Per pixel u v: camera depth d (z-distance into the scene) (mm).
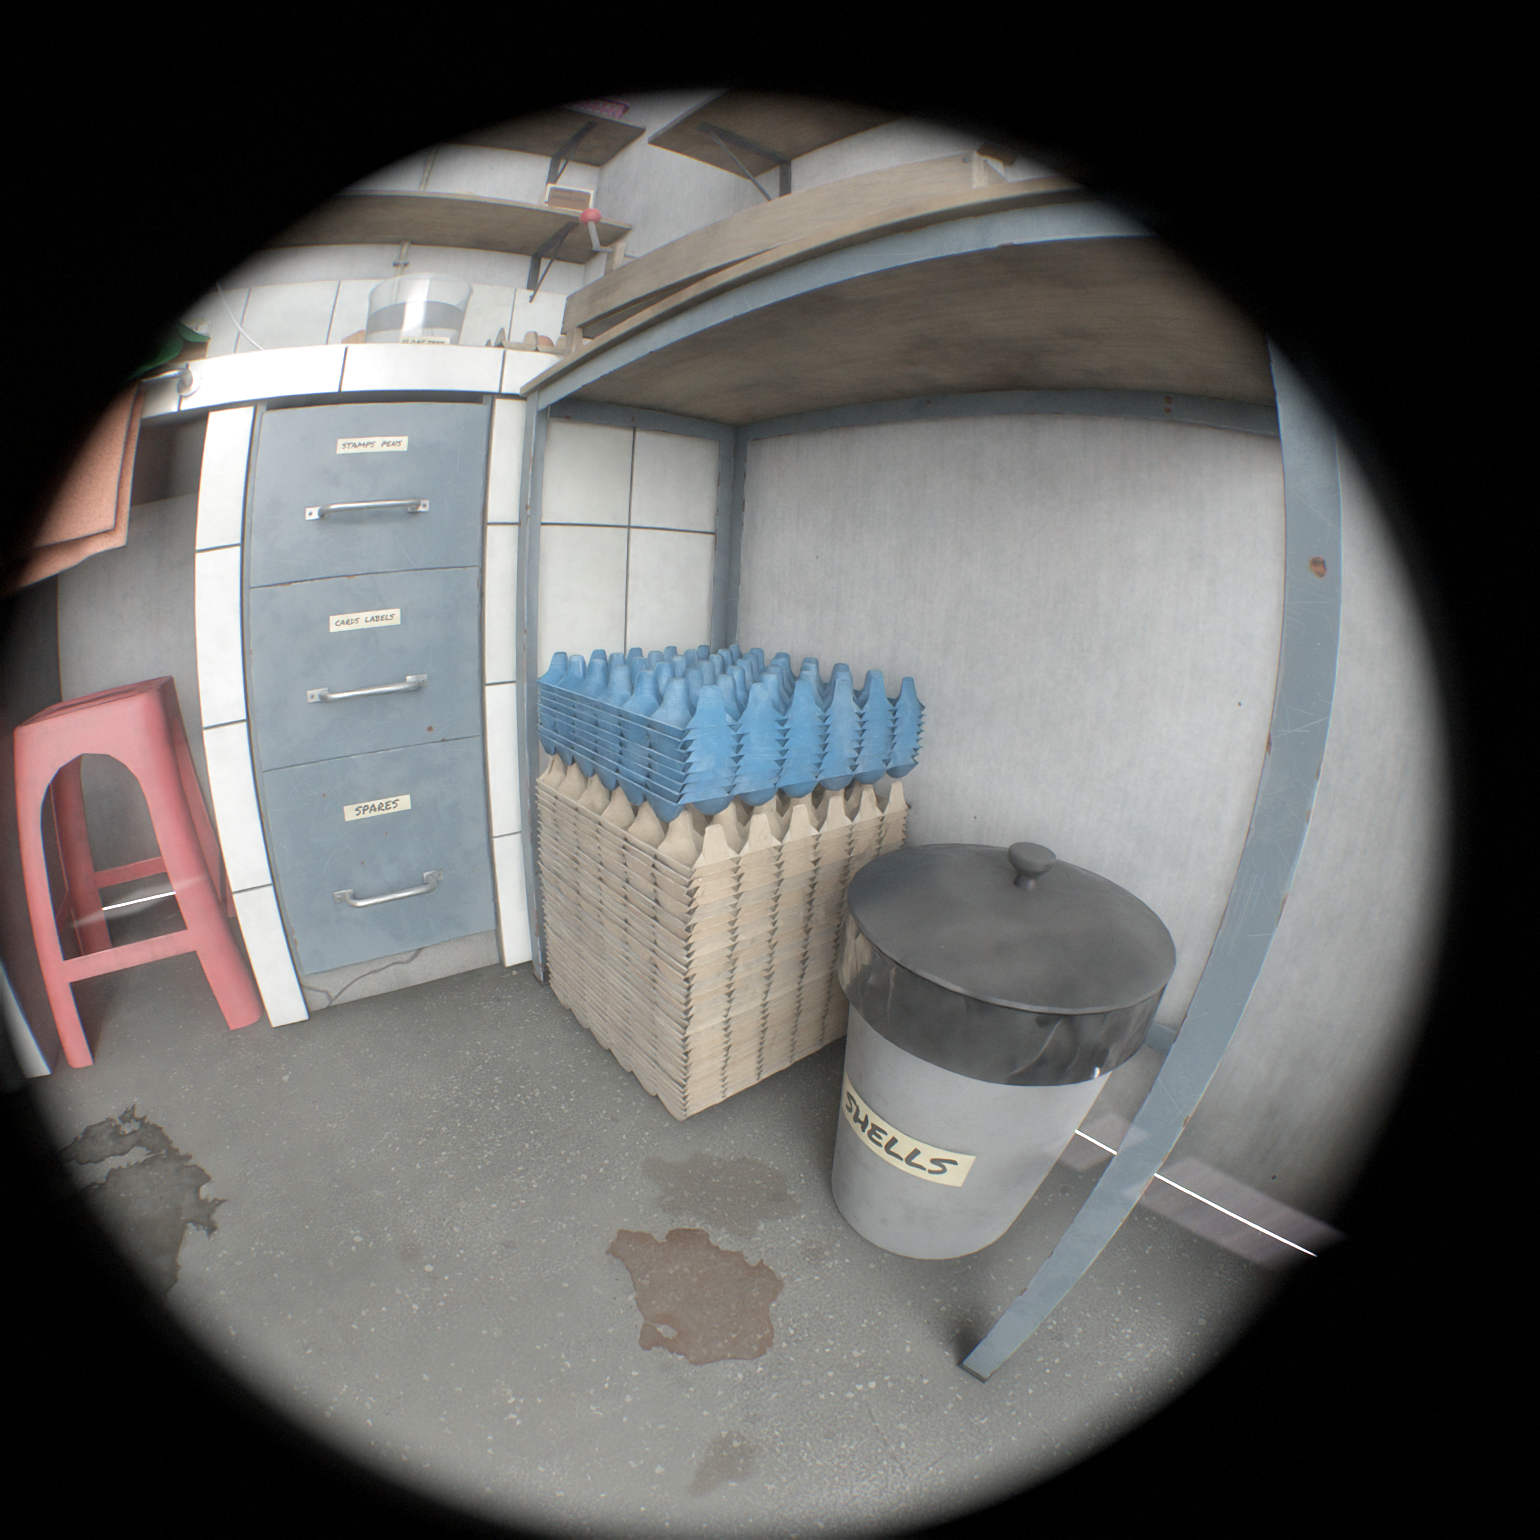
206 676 549
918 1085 415
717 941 583
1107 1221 268
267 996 688
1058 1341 365
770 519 840
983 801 675
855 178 272
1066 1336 368
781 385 608
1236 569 399
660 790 539
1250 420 320
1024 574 578
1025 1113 385
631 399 681
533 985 884
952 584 649
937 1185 434
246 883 642
